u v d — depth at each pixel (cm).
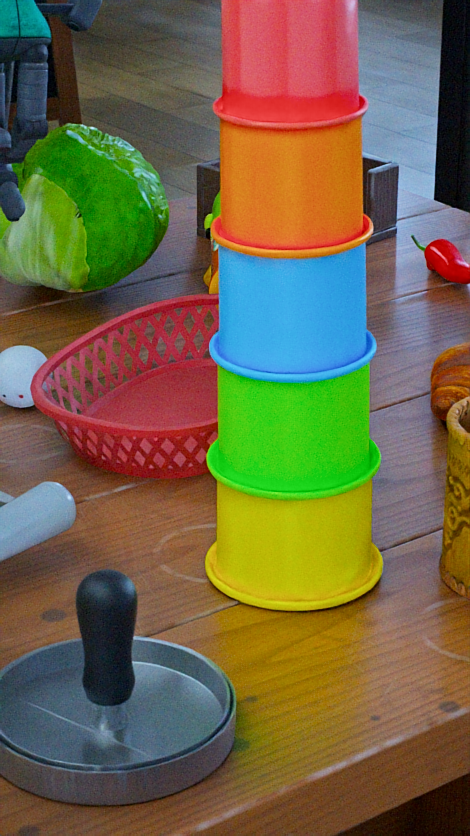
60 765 89.3
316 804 92.7
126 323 135.8
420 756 96.4
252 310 100.9
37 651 98.3
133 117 493.9
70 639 103.7
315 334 100.9
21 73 128.6
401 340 144.6
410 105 506.8
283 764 92.9
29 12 126.8
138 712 95.6
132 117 493.9
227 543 107.8
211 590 108.8
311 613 106.4
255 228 99.2
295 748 94.1
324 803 93.0
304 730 95.6
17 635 104.0
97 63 548.5
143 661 99.9
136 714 95.3
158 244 152.7
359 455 105.5
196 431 118.3
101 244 146.3
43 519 108.8
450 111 320.5
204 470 122.8
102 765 88.9
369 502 107.8
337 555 106.5
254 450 104.0
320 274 99.7
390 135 479.4
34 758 89.9
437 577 110.3
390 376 138.1
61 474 122.7
